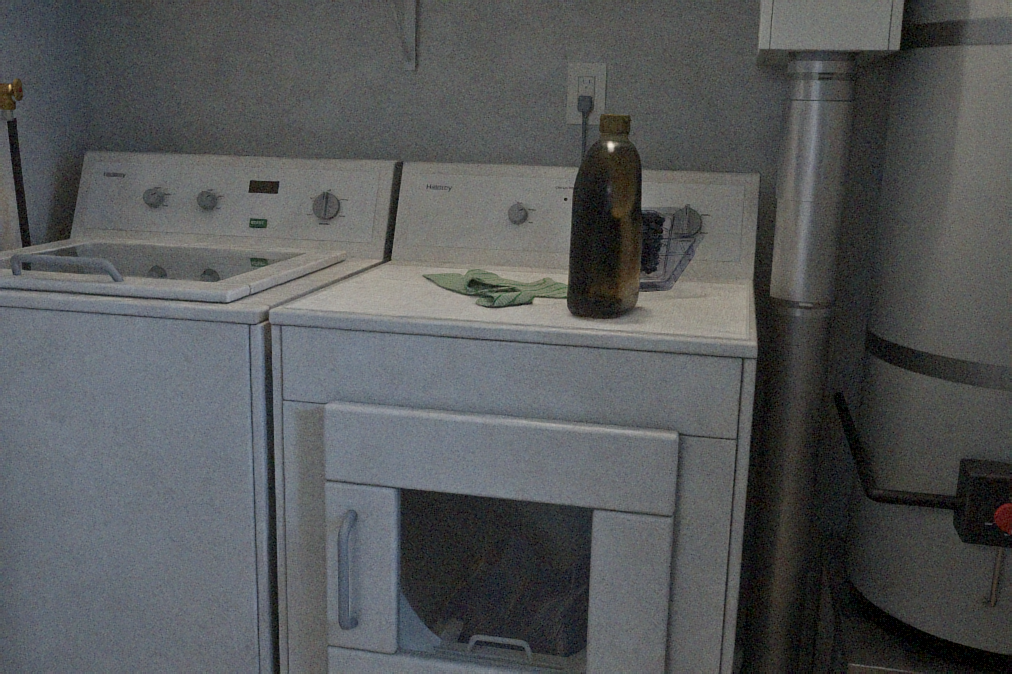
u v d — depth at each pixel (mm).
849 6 1511
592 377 1401
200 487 1571
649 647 1426
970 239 1528
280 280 1693
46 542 1656
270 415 1555
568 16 2087
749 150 2063
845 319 2088
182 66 2293
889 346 1680
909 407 1643
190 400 1544
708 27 2033
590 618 1438
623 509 1395
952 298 1560
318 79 2230
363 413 1450
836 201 1626
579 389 1409
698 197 1903
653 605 1412
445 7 2138
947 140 1541
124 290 1555
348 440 1464
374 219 2021
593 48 2089
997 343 1523
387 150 2228
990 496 1497
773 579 1769
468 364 1437
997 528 1504
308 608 1574
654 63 2069
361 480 1472
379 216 2020
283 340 1492
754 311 1563
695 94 2064
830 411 2132
